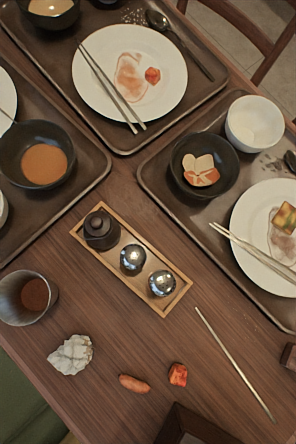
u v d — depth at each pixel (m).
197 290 0.426
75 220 0.427
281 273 0.419
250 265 0.421
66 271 0.410
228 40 1.432
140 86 0.477
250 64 1.416
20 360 0.380
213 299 0.425
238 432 0.391
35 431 0.605
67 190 0.432
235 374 0.406
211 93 0.479
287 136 0.485
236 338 0.417
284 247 0.445
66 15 0.437
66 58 0.479
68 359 0.355
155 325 0.408
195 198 0.452
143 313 0.410
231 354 0.412
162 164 0.457
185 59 0.505
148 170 0.448
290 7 1.523
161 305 0.408
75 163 0.442
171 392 0.392
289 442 0.396
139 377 0.392
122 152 0.439
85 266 0.415
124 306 0.409
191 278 0.428
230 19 0.746
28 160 0.417
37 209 0.421
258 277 0.417
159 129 0.458
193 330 0.413
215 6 0.744
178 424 0.338
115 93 0.469
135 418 0.381
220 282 0.432
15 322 0.324
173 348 0.405
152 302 0.402
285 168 0.482
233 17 0.737
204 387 0.398
